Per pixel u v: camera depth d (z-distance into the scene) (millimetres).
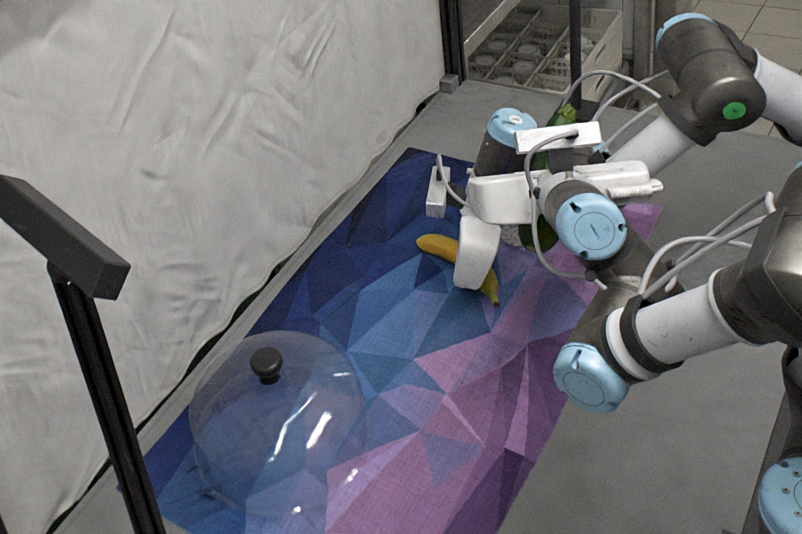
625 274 1011
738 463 1191
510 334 1390
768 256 798
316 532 1191
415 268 1534
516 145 1145
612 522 1150
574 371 941
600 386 930
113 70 1208
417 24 1851
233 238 1484
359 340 1428
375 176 1749
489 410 1295
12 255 1126
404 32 1808
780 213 834
